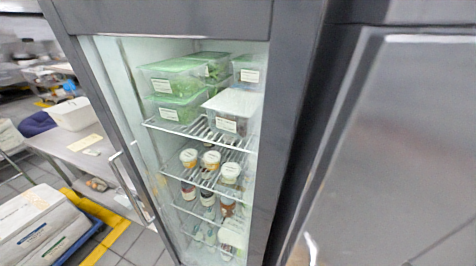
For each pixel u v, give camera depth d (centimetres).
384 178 19.0
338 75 24.1
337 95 22.3
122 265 133.4
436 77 13.1
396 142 16.6
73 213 126.7
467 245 19.4
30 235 106.3
